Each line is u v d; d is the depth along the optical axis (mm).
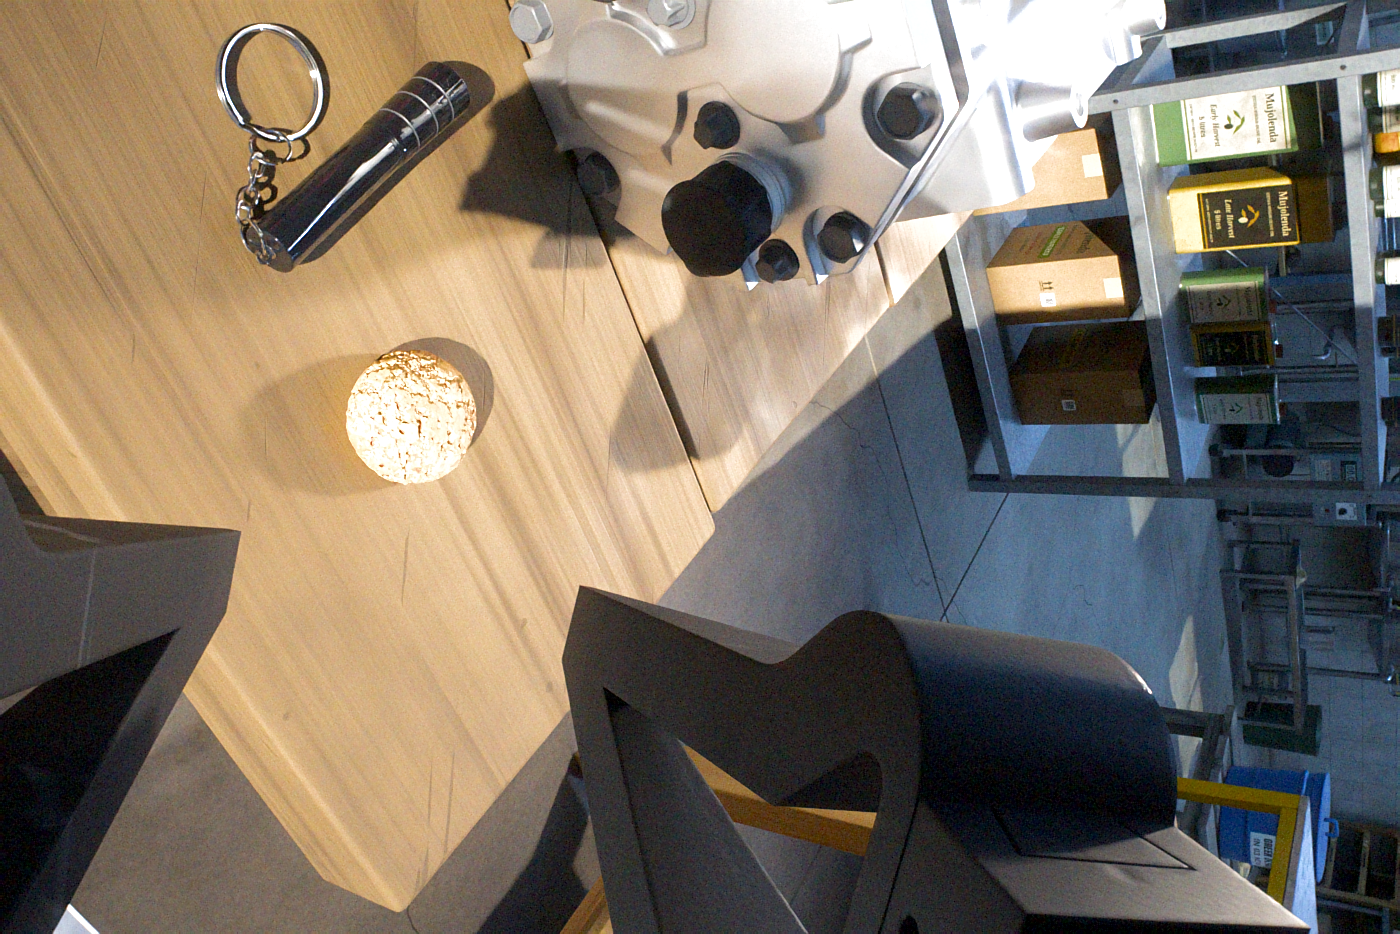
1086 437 3474
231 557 119
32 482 374
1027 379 2540
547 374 341
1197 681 4960
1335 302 4767
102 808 90
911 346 2398
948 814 60
